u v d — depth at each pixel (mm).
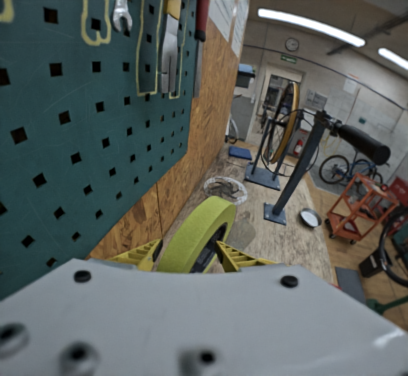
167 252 104
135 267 62
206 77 379
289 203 648
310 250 447
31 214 77
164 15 101
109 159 152
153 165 250
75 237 142
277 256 427
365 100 2100
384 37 897
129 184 201
